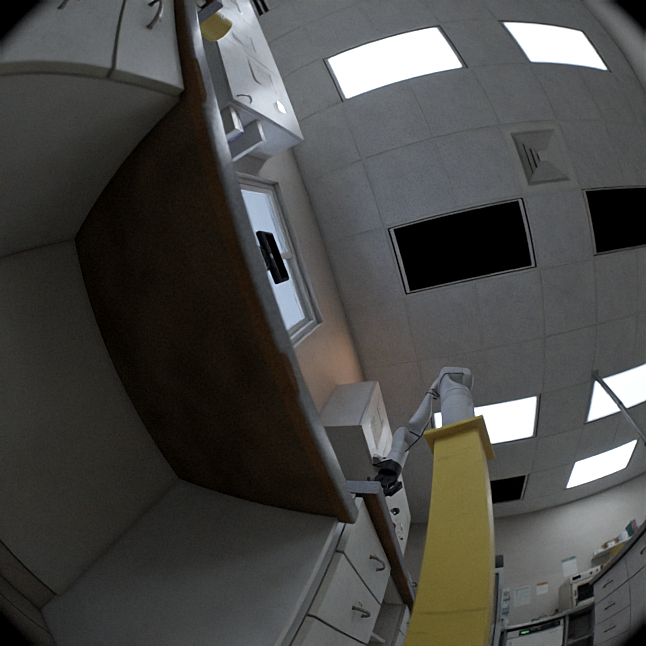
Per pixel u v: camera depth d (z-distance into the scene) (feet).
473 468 1.274
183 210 1.105
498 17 2.815
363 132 6.029
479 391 7.351
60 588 0.571
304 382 1.296
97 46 0.332
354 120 5.965
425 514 9.989
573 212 4.670
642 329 4.425
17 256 1.107
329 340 6.672
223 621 0.793
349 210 6.973
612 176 3.629
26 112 0.291
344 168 6.598
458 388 2.159
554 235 5.139
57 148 0.644
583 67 2.381
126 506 1.642
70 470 1.292
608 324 5.054
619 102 2.250
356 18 4.405
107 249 1.458
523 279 5.883
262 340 1.185
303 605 1.037
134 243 1.316
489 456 1.615
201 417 1.611
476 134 5.026
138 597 0.852
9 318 1.046
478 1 2.697
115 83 0.542
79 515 1.185
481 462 1.277
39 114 0.366
